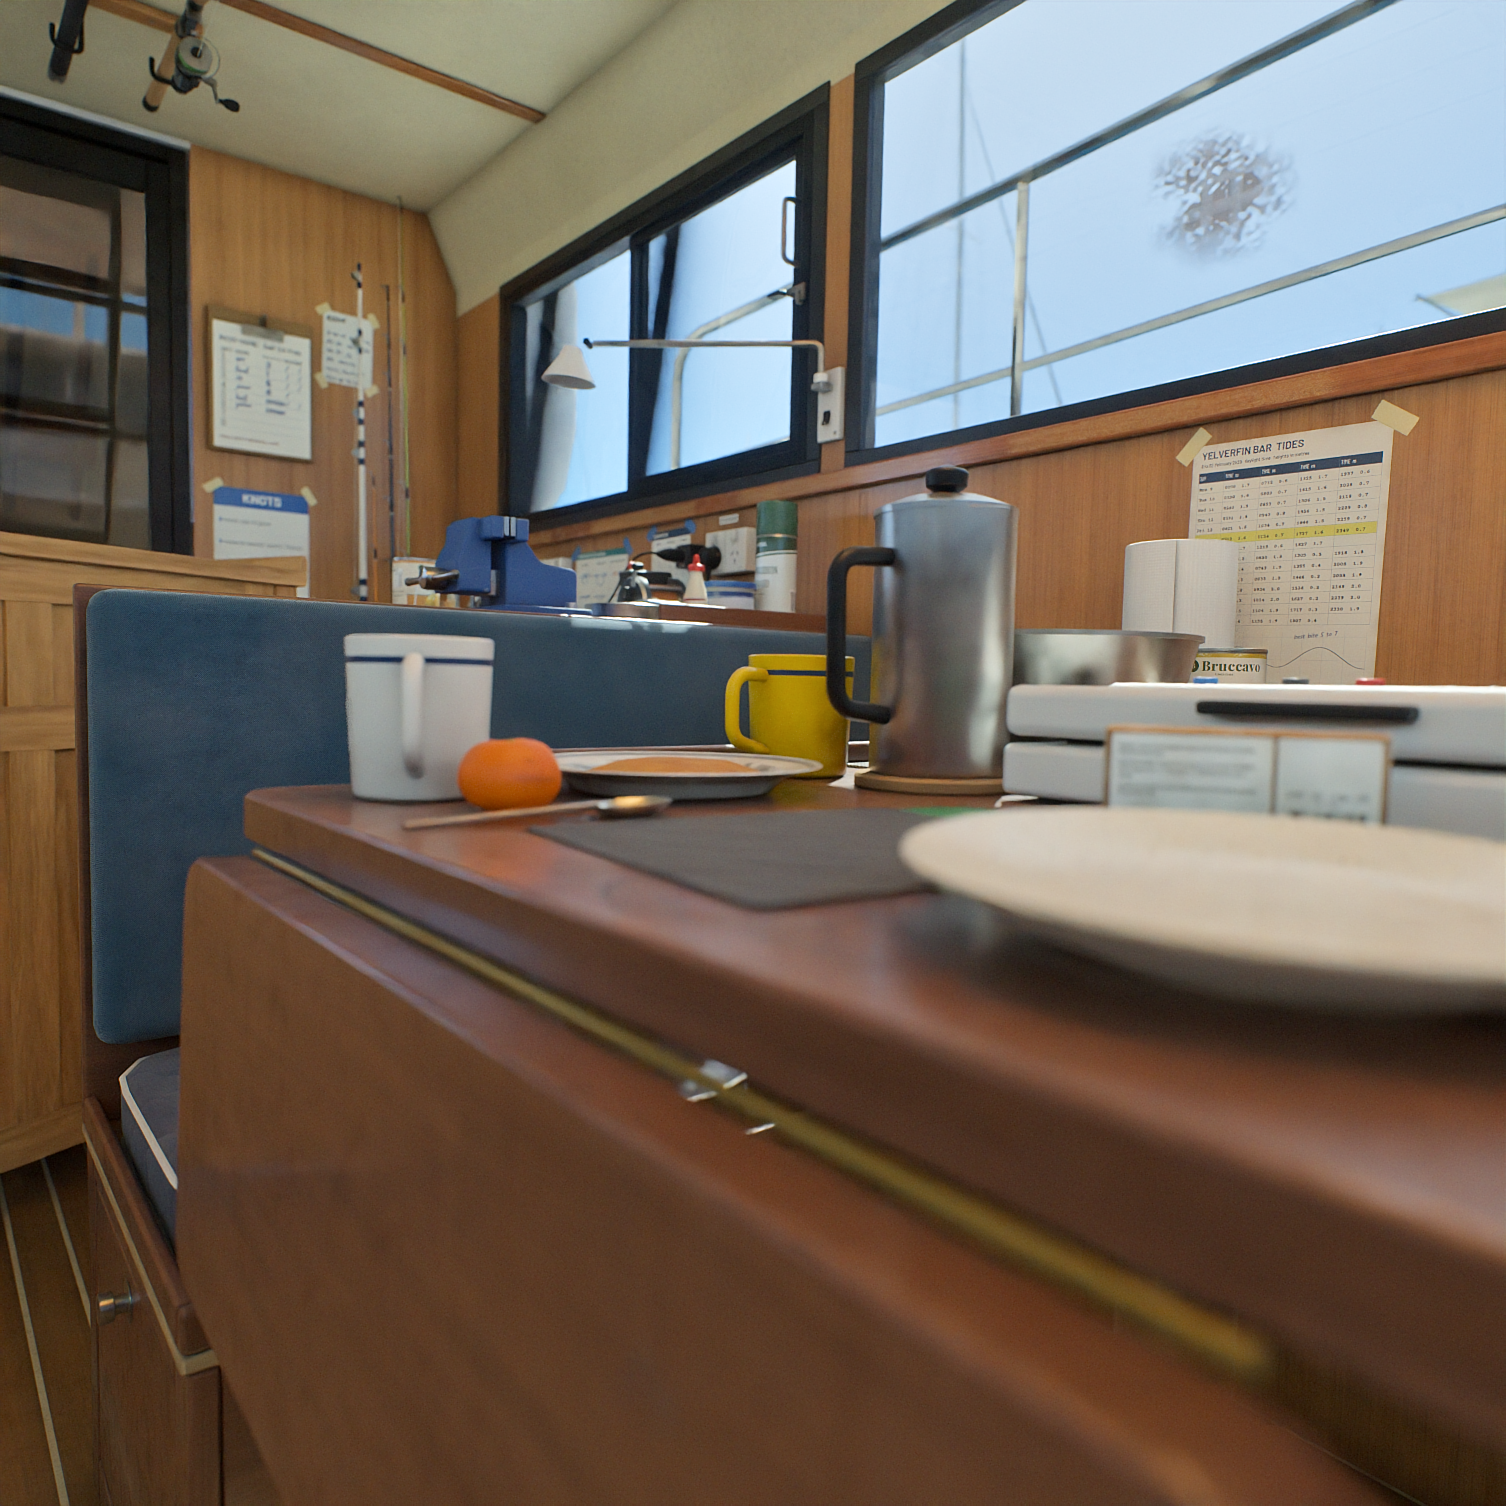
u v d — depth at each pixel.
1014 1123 0.193
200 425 2.425
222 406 2.437
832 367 1.684
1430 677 1.038
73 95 2.192
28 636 1.494
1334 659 1.106
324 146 2.382
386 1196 0.350
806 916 0.318
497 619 1.206
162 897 1.006
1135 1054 0.203
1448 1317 0.139
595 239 2.226
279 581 1.851
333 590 2.631
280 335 2.498
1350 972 0.198
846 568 0.681
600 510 2.235
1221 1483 0.136
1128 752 0.445
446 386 2.779
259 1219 0.468
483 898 0.366
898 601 0.699
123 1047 1.035
